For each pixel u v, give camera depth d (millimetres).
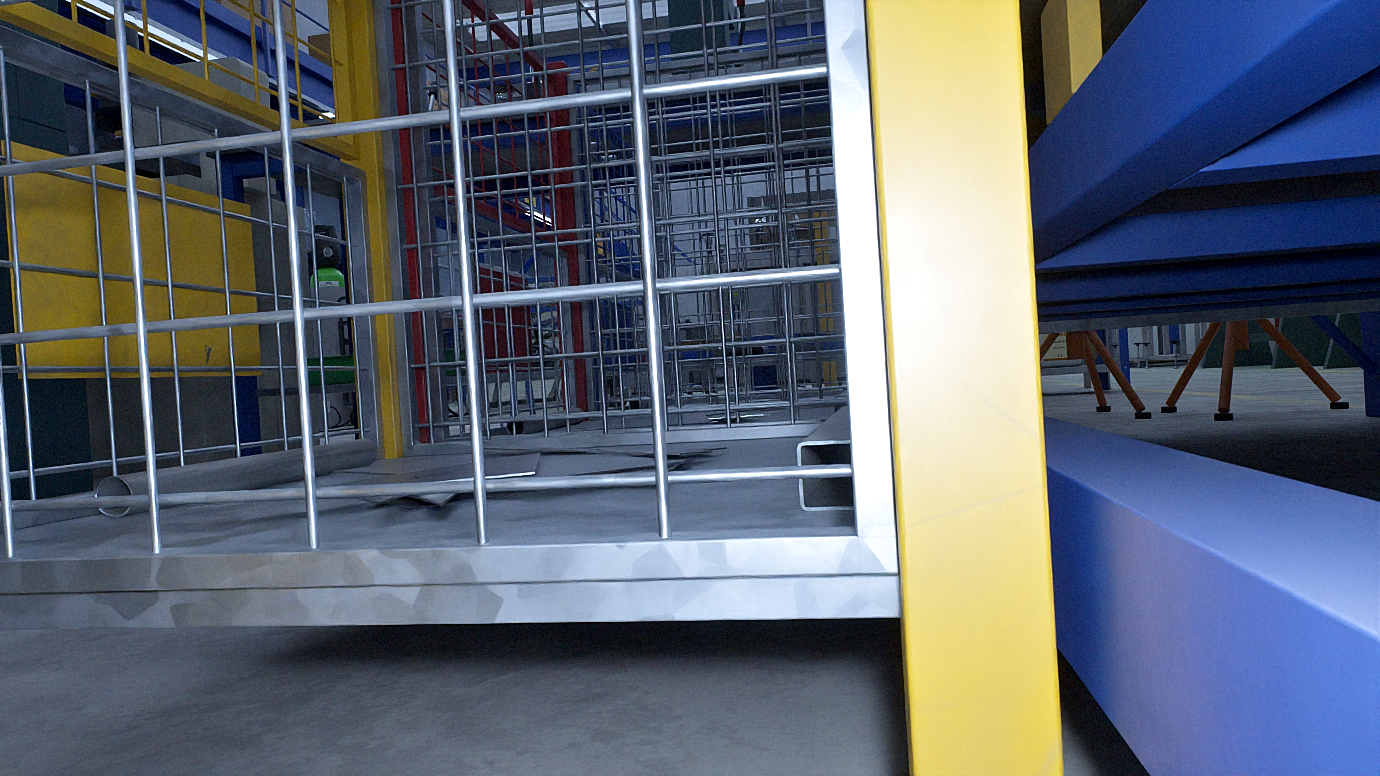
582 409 1549
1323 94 282
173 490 575
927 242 251
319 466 742
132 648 689
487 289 1237
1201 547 166
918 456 253
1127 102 356
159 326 316
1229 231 758
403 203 930
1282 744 137
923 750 255
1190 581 172
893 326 254
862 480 268
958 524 252
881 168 253
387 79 915
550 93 1529
